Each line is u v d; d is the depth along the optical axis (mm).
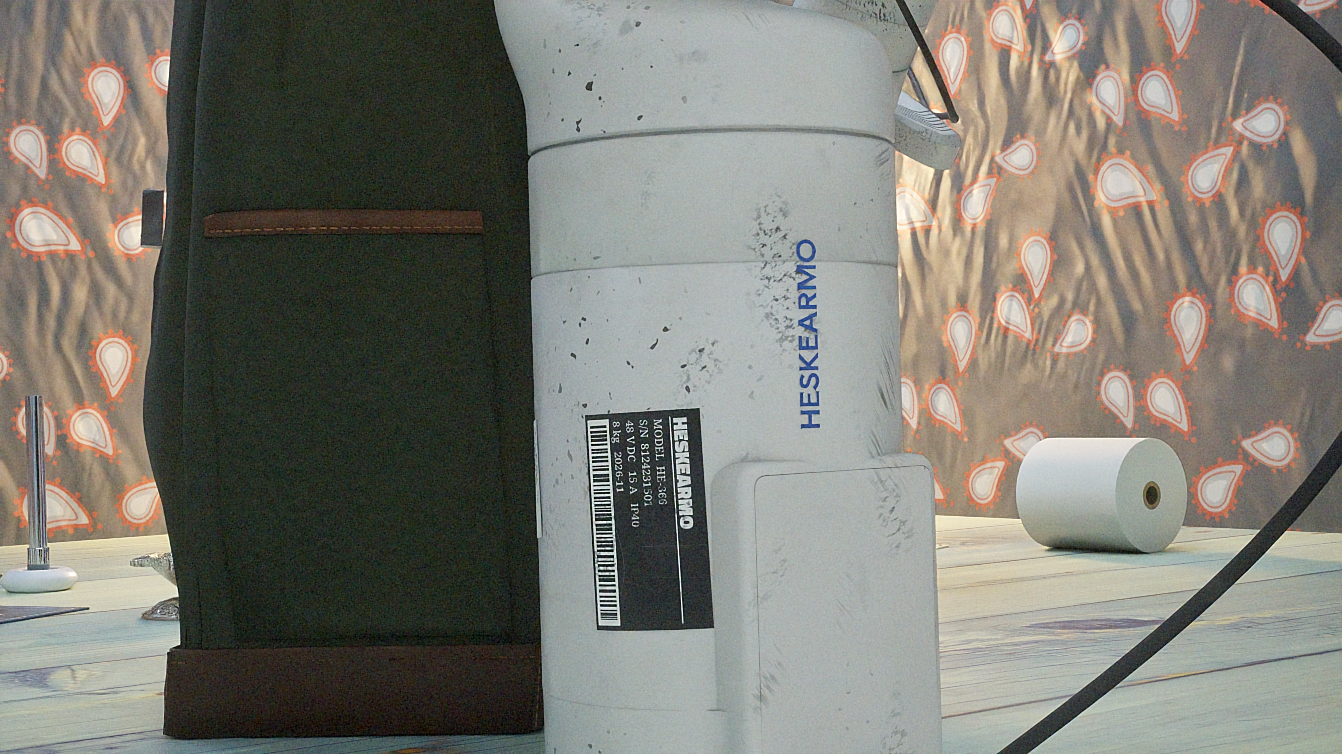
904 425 1728
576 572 486
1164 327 1513
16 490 1667
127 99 1733
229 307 652
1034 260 1611
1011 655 836
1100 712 689
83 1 1711
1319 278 1409
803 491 471
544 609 503
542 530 503
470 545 675
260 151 639
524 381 682
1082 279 1573
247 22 638
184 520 681
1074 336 1580
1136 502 1280
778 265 472
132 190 1734
